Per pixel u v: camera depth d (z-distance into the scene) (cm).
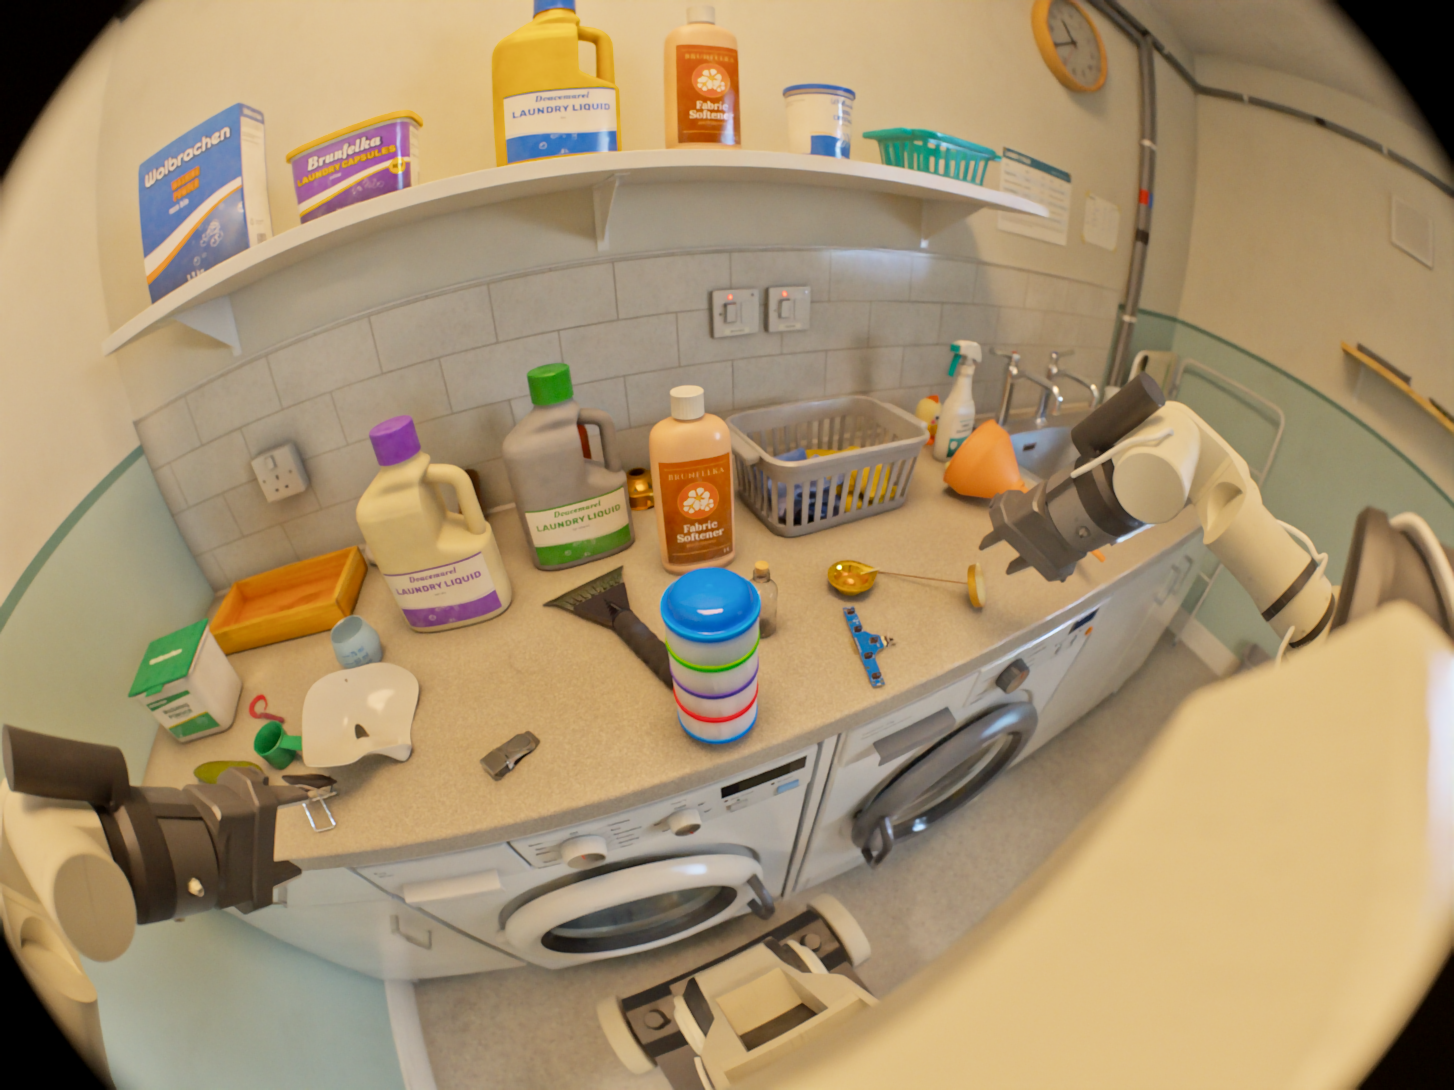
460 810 42.3
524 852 48.8
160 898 9.7
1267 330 98.0
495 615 64.5
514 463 61.4
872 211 80.3
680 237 72.8
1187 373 139.6
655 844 59.5
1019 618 62.5
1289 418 100.3
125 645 37.9
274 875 23.4
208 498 58.7
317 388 60.9
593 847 49.8
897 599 66.5
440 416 73.5
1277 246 78.6
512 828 42.6
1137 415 31.6
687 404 57.7
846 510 81.9
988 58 62.7
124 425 40.3
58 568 23.7
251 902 18.9
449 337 67.0
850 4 51.5
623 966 94.2
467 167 53.3
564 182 50.4
